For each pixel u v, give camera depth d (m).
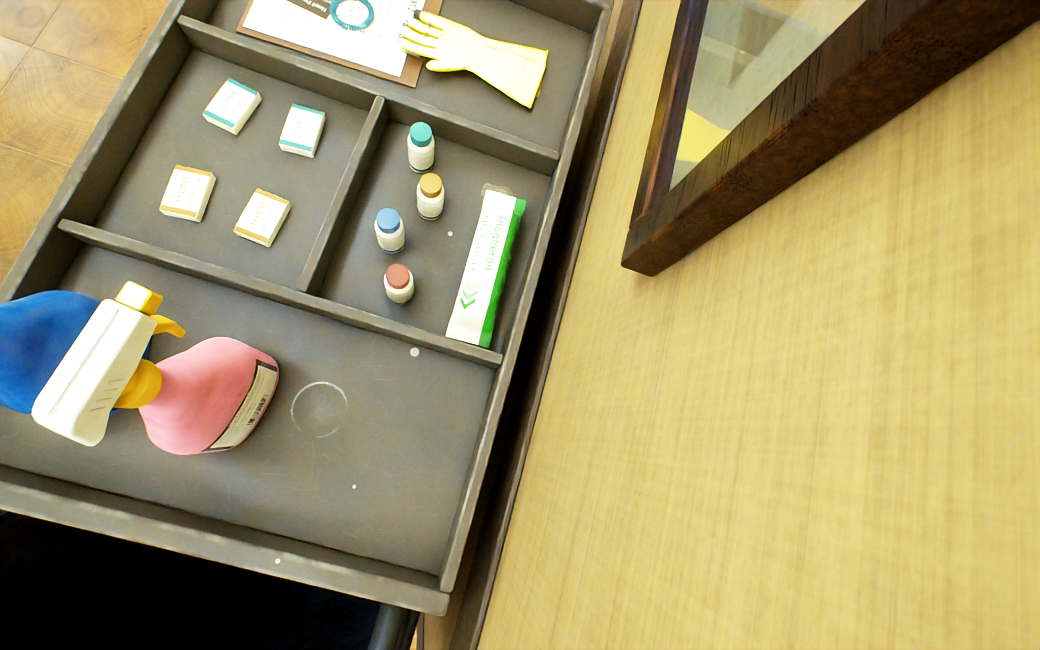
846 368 0.155
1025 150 0.122
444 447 0.569
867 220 0.166
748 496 0.181
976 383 0.116
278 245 0.585
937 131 0.149
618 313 0.399
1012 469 0.104
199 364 0.399
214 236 0.574
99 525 0.450
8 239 1.412
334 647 0.808
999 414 0.110
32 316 0.388
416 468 0.558
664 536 0.229
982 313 0.120
